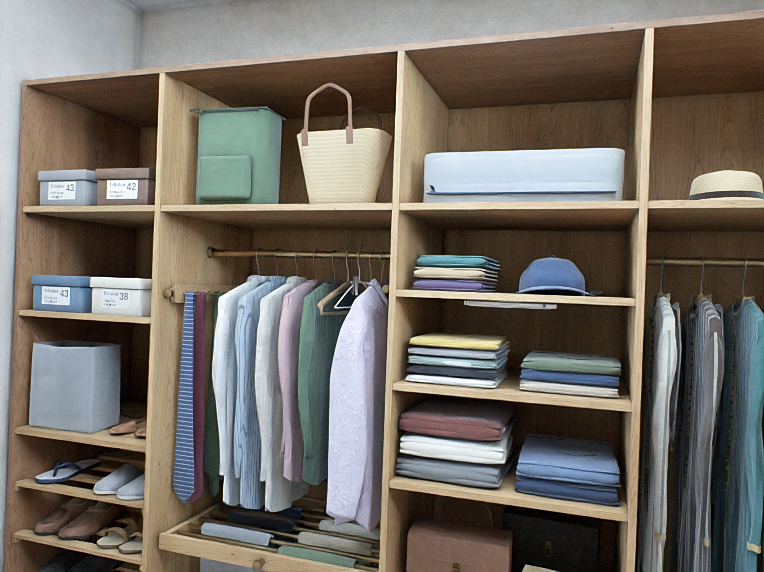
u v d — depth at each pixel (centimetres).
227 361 196.5
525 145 214.9
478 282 167.1
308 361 187.8
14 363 213.0
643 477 177.8
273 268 245.5
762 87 188.6
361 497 177.9
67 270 232.5
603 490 156.1
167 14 264.5
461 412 176.8
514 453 203.2
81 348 209.0
